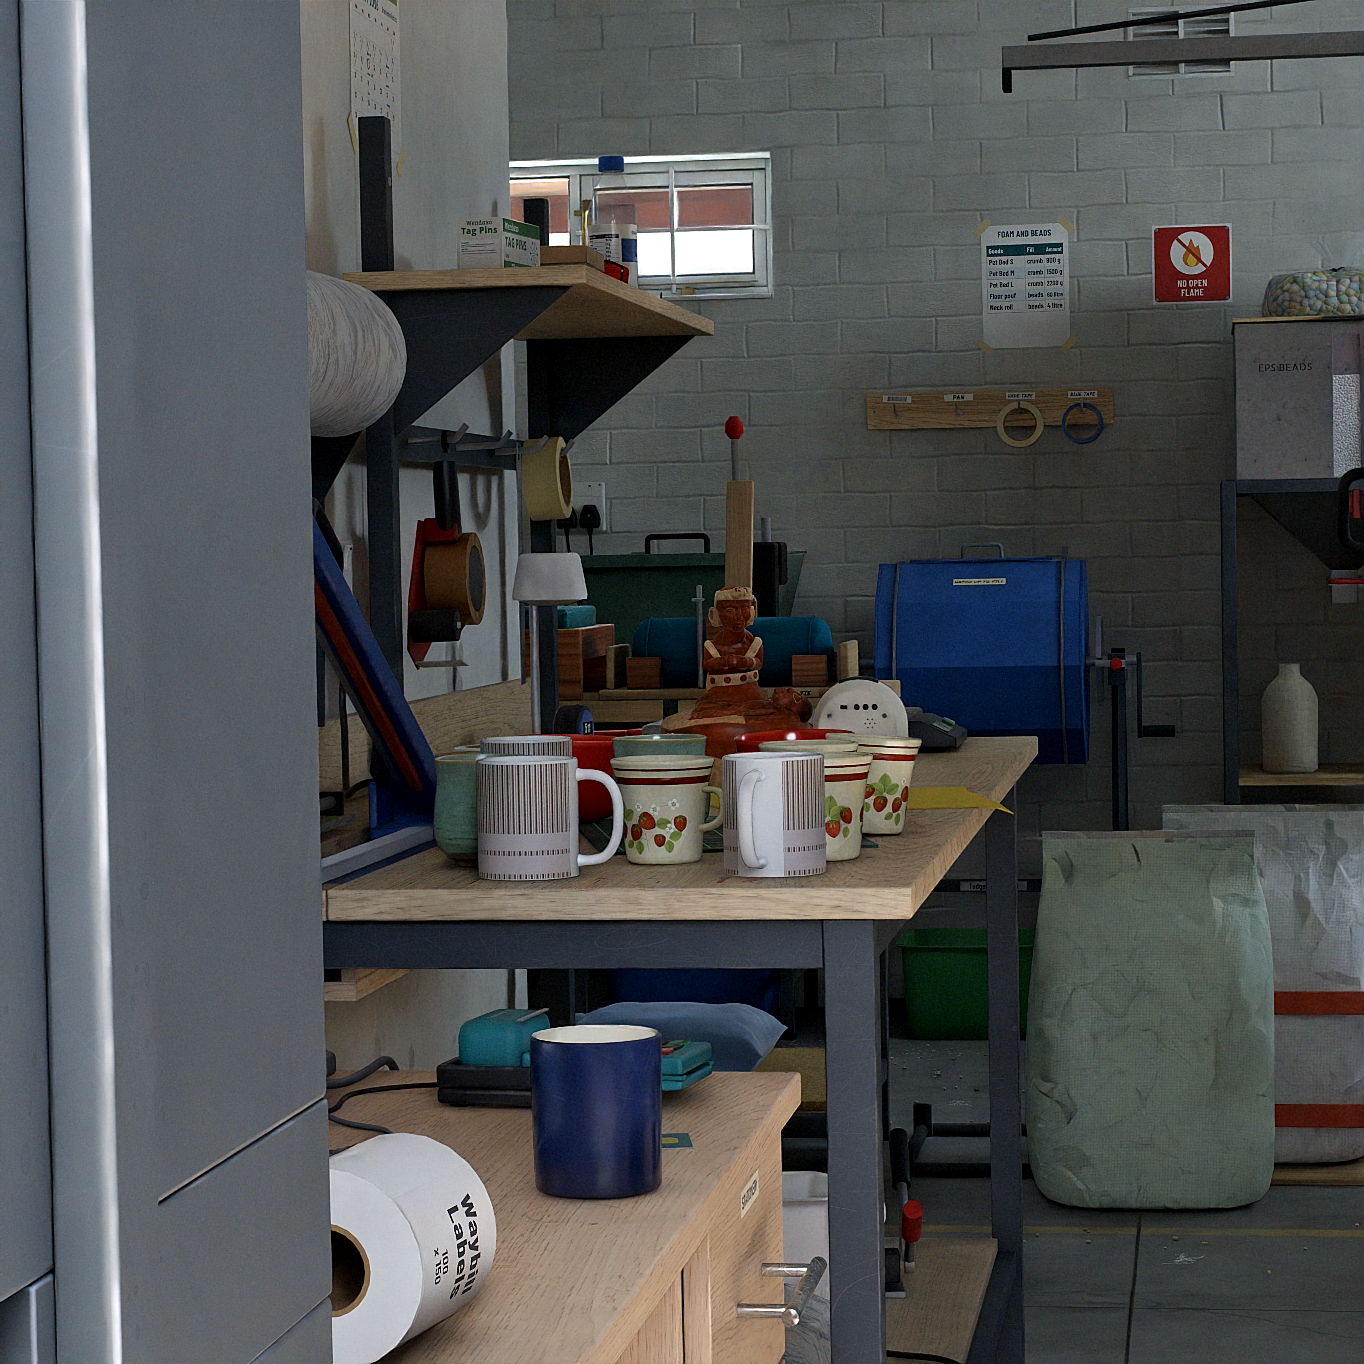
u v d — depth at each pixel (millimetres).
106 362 590
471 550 3875
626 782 2834
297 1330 750
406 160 4097
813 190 8329
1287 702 7756
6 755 573
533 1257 1899
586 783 3209
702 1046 2432
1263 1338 4859
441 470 3852
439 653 4238
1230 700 7679
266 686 731
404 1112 2398
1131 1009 5735
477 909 2664
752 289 8473
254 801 721
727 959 2651
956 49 8261
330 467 3422
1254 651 8219
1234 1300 5103
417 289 3710
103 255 589
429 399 3730
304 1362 755
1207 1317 4996
